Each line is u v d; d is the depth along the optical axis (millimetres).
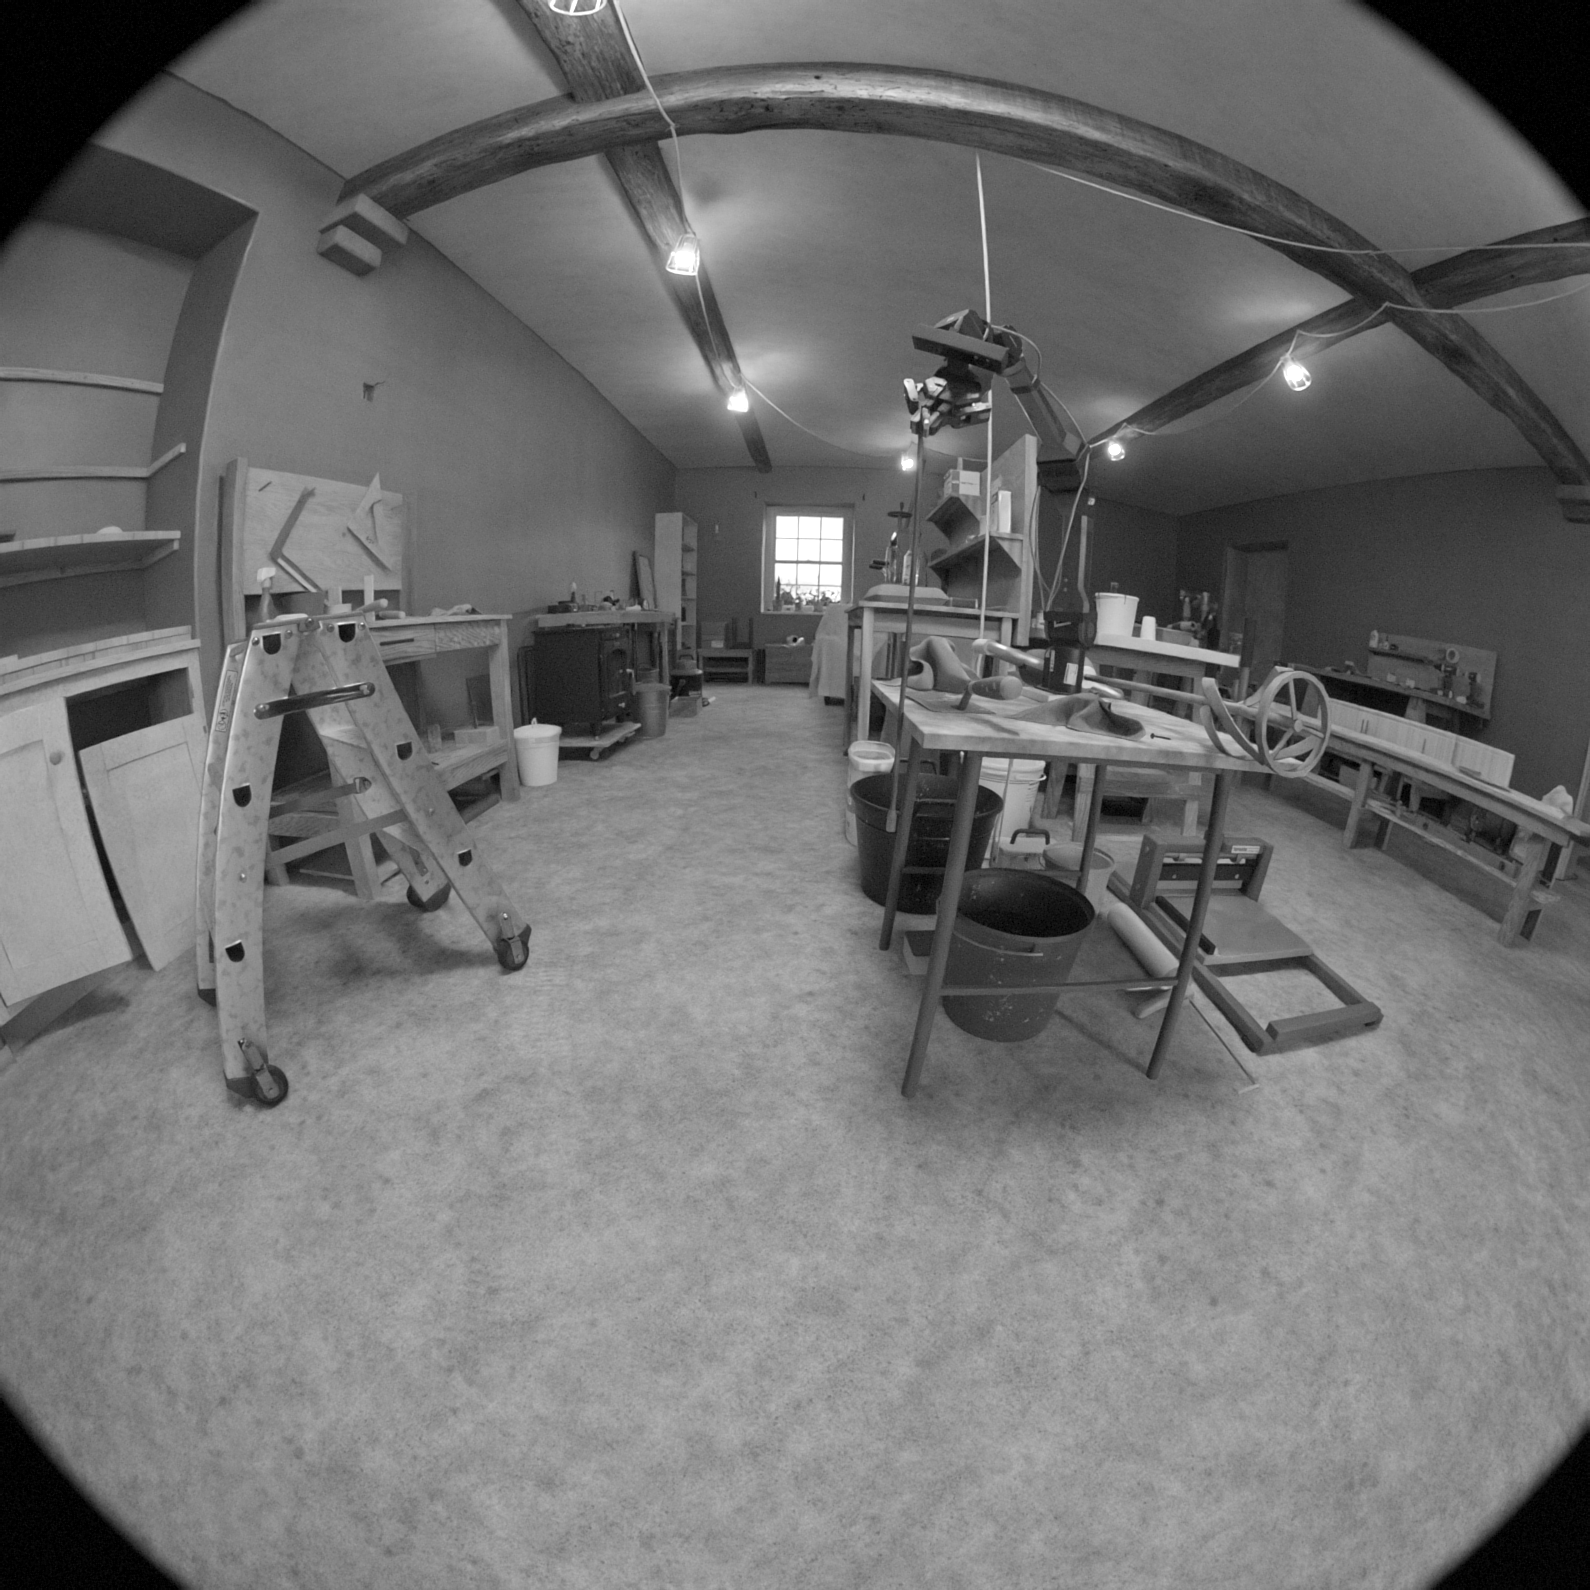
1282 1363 320
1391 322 939
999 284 2049
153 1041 644
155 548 876
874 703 2523
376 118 498
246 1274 353
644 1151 734
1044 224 1468
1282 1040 848
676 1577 193
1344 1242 442
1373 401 1766
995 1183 688
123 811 787
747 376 3532
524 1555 179
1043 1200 650
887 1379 426
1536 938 1014
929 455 5390
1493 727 2060
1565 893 1301
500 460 2563
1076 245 1563
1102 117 712
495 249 1562
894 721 2278
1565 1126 352
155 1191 375
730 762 2937
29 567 439
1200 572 5753
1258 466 3571
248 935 638
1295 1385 283
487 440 2388
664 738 3497
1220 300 1596
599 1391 387
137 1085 529
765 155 1206
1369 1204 481
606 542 4347
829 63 702
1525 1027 665
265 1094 622
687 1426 364
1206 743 685
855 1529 257
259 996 655
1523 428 858
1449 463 1849
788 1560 223
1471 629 2148
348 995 963
